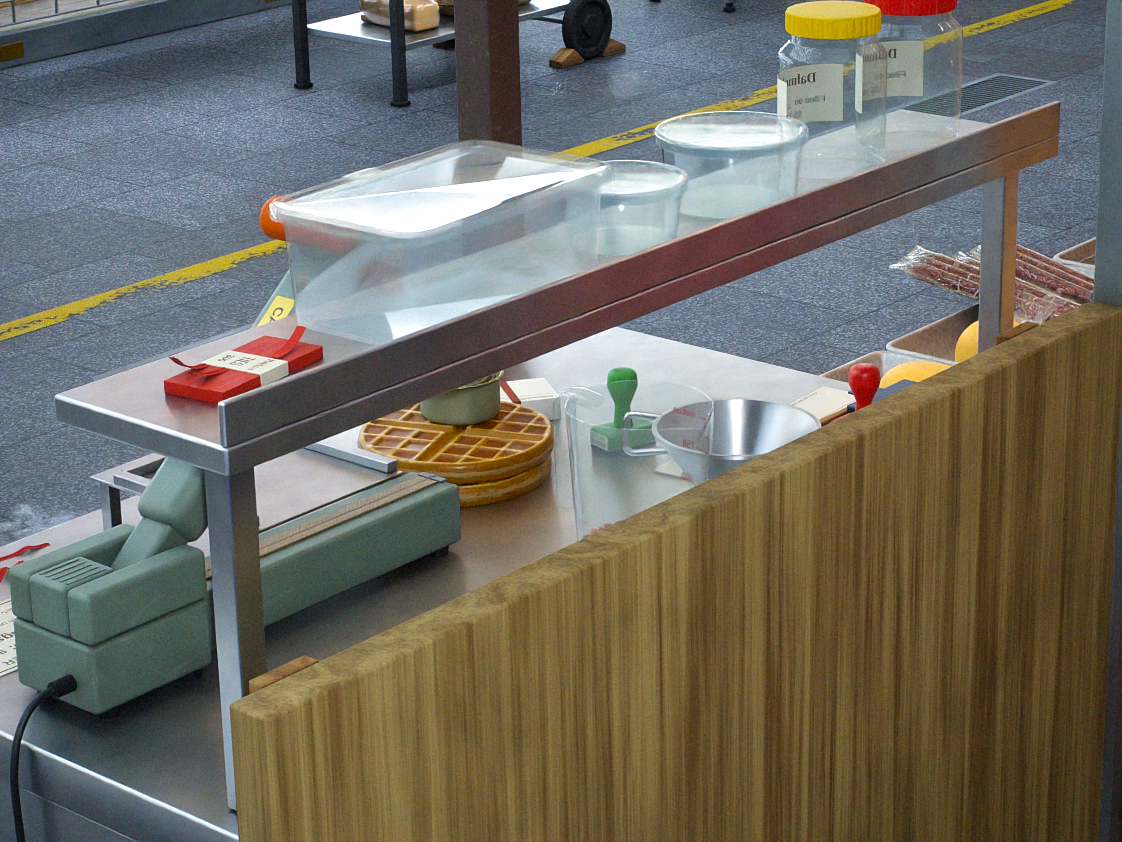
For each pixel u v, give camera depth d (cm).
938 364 310.4
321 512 220.1
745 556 199.4
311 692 167.2
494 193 290.3
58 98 763.2
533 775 185.3
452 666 176.2
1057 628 238.9
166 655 200.8
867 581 213.1
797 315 562.0
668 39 819.7
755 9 859.3
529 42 820.0
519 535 229.7
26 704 200.9
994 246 243.6
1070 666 242.3
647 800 196.3
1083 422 234.7
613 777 192.5
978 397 220.2
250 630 179.4
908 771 224.1
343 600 217.6
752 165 233.5
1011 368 223.3
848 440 206.9
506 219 292.7
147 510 203.5
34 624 199.4
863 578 212.5
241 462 171.9
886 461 211.5
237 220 639.7
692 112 730.4
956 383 218.4
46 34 810.1
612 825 193.6
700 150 692.5
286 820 167.1
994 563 227.9
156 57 811.3
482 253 210.1
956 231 617.9
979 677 230.0
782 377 266.4
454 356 185.4
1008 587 230.6
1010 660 233.5
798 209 212.9
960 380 219.1
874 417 211.4
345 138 712.4
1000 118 717.5
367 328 193.0
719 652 199.4
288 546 213.5
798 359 535.4
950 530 221.2
